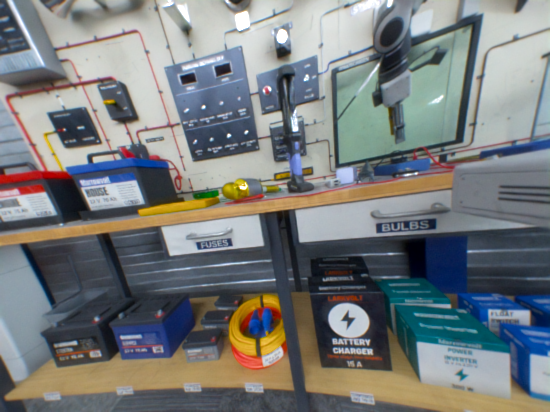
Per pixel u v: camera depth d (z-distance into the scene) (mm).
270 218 536
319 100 802
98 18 876
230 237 546
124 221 578
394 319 785
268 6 764
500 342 579
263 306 964
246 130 868
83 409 955
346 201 459
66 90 974
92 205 755
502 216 270
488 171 276
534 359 581
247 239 538
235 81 829
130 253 1552
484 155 537
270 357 729
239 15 777
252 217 519
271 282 1416
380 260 1237
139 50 877
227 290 1498
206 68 837
